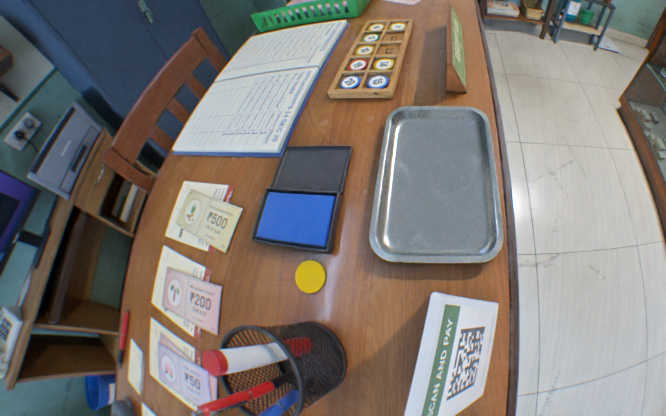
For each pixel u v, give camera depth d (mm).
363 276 233
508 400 160
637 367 591
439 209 272
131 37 514
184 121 406
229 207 270
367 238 256
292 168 302
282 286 223
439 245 250
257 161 314
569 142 1251
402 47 427
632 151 1212
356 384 171
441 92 377
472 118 337
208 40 438
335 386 162
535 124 1322
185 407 101
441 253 243
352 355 188
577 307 800
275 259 239
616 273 856
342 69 396
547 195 1084
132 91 611
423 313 213
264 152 319
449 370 123
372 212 253
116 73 479
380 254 229
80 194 308
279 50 459
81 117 313
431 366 109
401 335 201
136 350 118
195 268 220
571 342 724
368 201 280
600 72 1631
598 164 1169
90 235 428
